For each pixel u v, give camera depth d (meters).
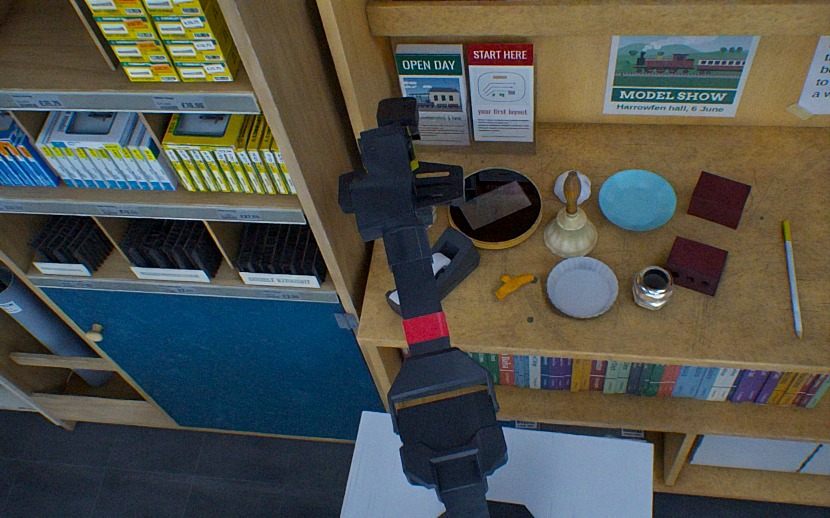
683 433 1.524
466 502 0.800
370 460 1.229
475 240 1.292
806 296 1.202
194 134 1.035
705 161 1.348
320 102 1.088
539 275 1.272
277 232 1.284
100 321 1.487
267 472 1.972
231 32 0.833
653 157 1.364
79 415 1.976
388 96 1.318
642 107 1.367
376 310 1.273
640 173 1.329
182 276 1.307
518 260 1.290
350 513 1.191
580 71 1.317
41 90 0.949
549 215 1.328
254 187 1.101
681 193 1.321
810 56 1.233
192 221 1.288
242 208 1.105
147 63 0.908
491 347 1.219
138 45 0.884
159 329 1.485
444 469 0.772
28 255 1.368
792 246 1.247
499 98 1.336
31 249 1.375
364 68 1.156
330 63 1.125
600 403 1.518
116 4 0.839
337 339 1.427
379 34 1.183
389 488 1.204
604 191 1.320
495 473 1.197
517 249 1.301
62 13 1.015
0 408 2.040
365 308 1.277
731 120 1.369
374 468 1.222
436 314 0.824
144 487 1.988
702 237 1.274
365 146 0.883
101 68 0.955
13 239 1.328
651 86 1.324
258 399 1.729
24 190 1.165
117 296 1.390
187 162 1.072
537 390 1.545
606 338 1.204
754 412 1.476
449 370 0.800
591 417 1.506
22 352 1.873
